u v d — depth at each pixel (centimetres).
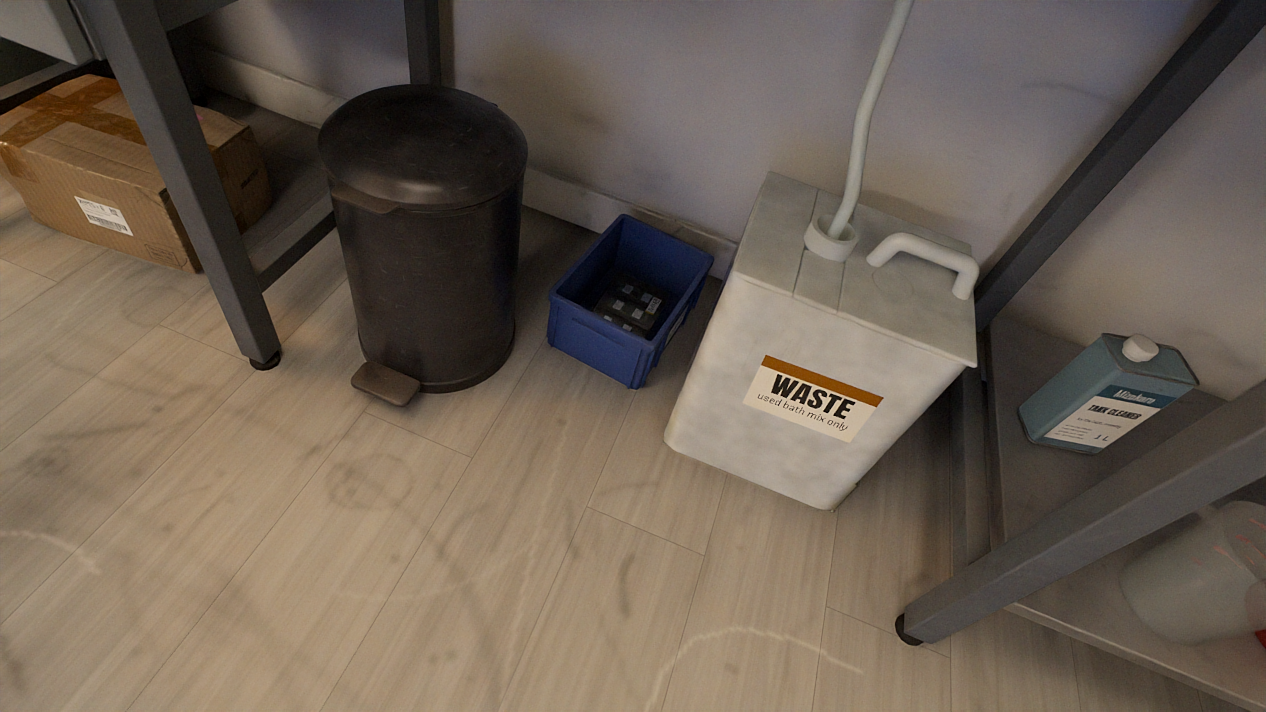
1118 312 103.0
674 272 115.6
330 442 88.4
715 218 117.0
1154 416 95.2
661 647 79.0
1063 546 60.8
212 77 132.7
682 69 99.6
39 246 100.7
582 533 86.7
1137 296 100.1
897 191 101.6
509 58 108.3
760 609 84.3
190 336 95.1
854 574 90.0
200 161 67.9
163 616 71.3
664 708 74.6
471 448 91.8
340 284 106.9
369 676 71.2
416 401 95.1
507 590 80.0
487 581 80.3
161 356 92.1
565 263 119.9
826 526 94.1
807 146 101.5
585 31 100.5
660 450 97.4
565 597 80.8
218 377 91.6
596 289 116.4
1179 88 72.2
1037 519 79.1
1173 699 86.7
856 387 75.4
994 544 97.4
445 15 106.6
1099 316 104.6
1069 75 82.7
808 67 93.0
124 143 94.7
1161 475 52.1
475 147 73.4
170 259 100.3
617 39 99.7
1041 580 65.6
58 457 80.4
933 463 105.3
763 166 106.5
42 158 90.3
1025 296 106.6
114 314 95.2
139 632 69.9
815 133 99.5
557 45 103.7
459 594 78.7
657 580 84.4
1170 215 90.4
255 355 90.6
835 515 95.6
